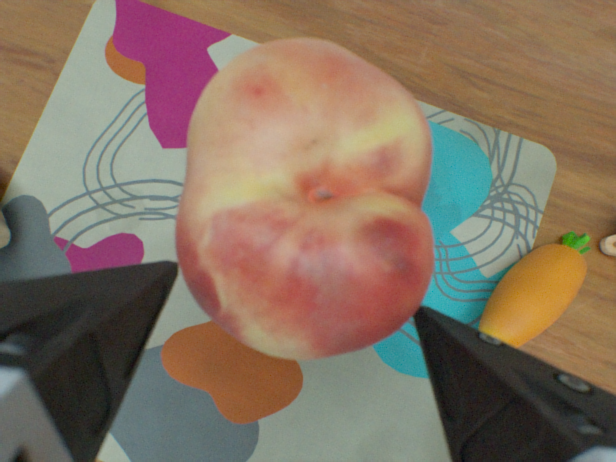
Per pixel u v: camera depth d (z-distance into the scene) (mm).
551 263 209
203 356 240
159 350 241
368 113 75
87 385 59
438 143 255
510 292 210
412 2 268
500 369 74
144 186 252
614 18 266
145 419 236
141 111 257
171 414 237
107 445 235
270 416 237
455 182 252
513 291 209
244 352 241
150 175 252
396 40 265
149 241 248
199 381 239
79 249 247
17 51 264
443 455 234
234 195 73
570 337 244
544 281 204
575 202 253
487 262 246
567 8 267
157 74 260
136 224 249
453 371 87
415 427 236
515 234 248
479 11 267
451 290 245
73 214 250
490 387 73
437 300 244
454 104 260
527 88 261
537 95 260
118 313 65
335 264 70
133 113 257
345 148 77
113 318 63
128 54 261
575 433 55
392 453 234
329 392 238
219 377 239
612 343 243
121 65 260
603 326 244
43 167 253
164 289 95
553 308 201
